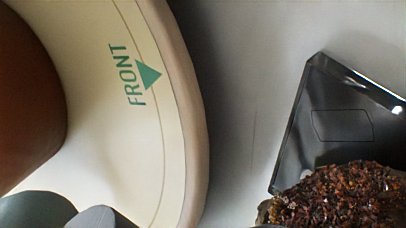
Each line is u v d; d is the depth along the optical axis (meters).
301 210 0.328
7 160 0.403
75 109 0.427
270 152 0.392
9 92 0.398
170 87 0.372
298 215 0.328
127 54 0.381
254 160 0.401
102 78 0.401
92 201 0.456
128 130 0.406
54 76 0.419
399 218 0.304
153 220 0.428
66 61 0.413
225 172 0.419
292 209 0.334
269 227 0.074
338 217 0.312
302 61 0.354
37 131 0.414
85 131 0.430
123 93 0.396
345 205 0.314
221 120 0.403
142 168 0.413
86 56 0.401
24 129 0.406
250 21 0.363
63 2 0.393
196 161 0.388
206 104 0.405
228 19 0.370
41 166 0.473
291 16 0.347
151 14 0.361
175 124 0.382
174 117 0.380
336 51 0.341
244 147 0.401
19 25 0.414
